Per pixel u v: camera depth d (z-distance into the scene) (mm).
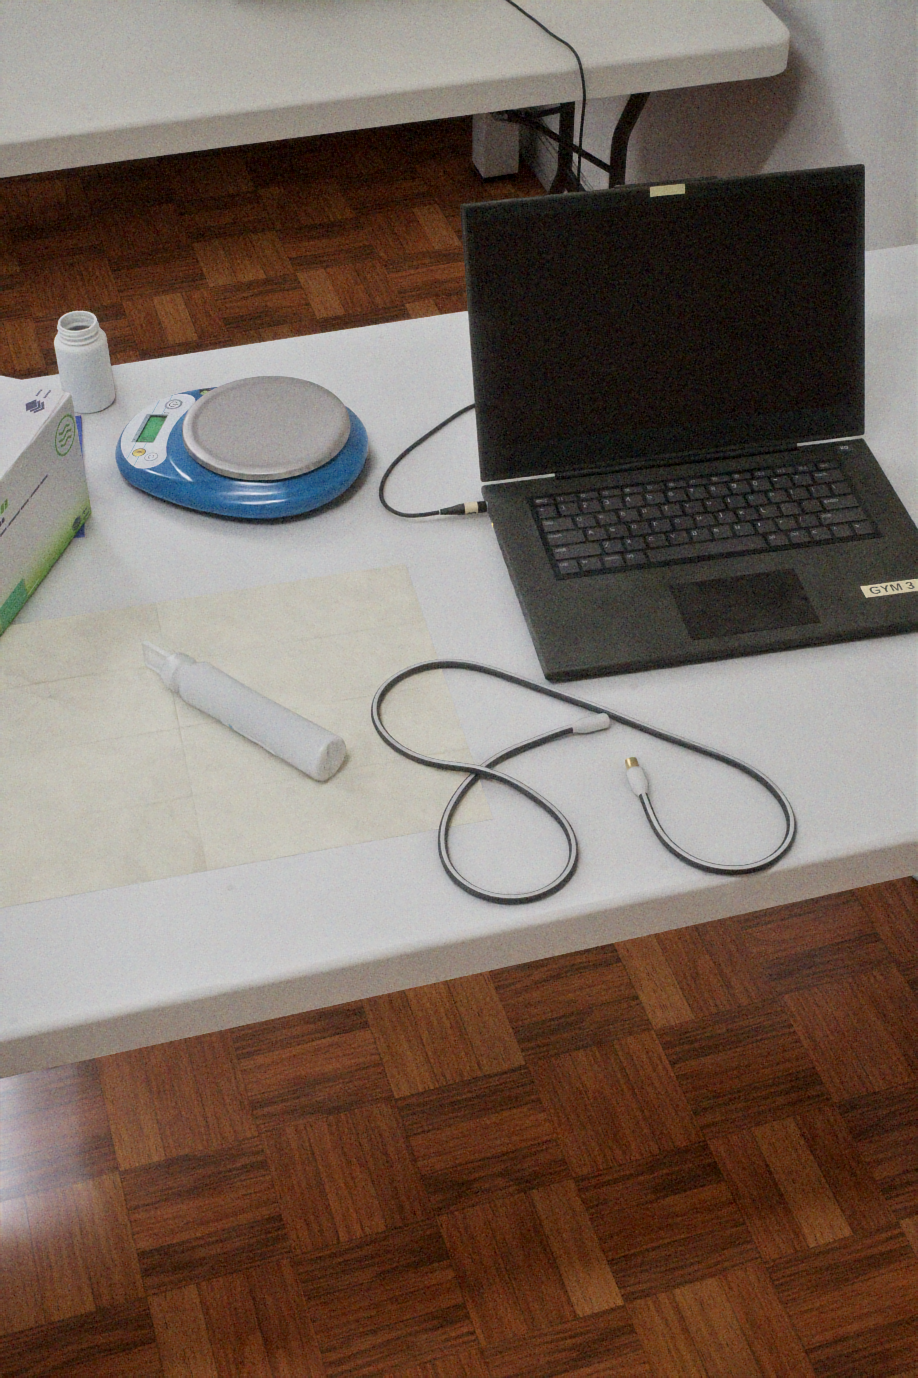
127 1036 1276
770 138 2558
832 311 1640
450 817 1375
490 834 1371
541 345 1603
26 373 3063
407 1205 1972
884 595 1536
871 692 1478
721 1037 2126
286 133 2209
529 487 1638
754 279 1617
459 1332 1869
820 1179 1994
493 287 1577
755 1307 1889
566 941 1338
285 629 1529
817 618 1516
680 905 1346
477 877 1341
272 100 2189
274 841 1365
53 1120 2046
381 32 2320
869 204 2329
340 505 1645
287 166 3554
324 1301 1893
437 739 1440
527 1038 2125
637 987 2176
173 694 1475
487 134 3435
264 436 1636
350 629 1529
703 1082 2083
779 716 1458
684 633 1503
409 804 1391
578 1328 1872
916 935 2231
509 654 1508
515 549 1578
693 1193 1982
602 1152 2018
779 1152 2018
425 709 1463
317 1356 1851
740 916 2252
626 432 1646
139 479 1639
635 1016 2147
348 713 1460
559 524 1599
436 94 2228
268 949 1295
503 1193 1983
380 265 3300
